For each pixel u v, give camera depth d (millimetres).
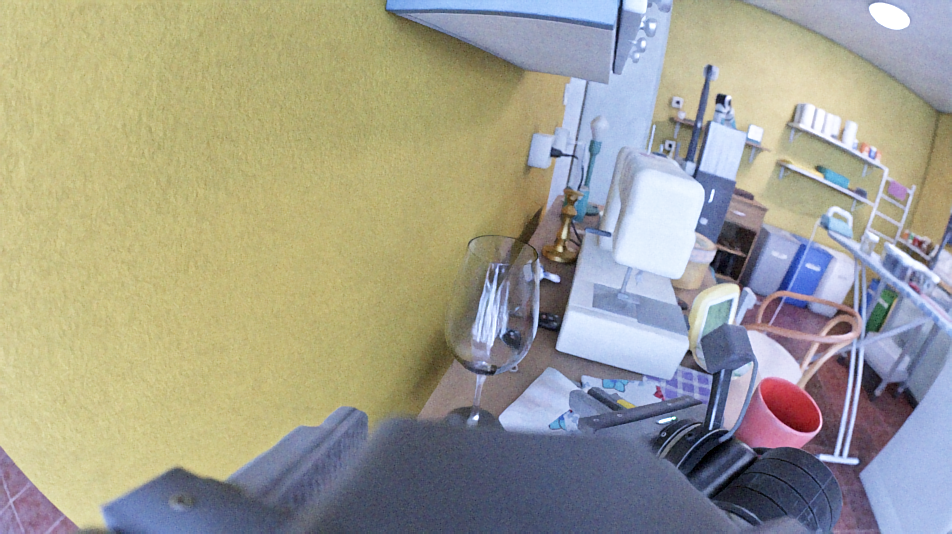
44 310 71
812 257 2338
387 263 344
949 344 1064
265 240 189
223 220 157
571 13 185
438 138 374
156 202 117
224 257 163
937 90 1159
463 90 397
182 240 135
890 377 1310
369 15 207
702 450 176
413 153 332
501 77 513
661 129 2757
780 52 2074
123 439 109
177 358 142
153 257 121
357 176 260
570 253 847
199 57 112
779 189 2549
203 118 127
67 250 79
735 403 458
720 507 134
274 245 198
